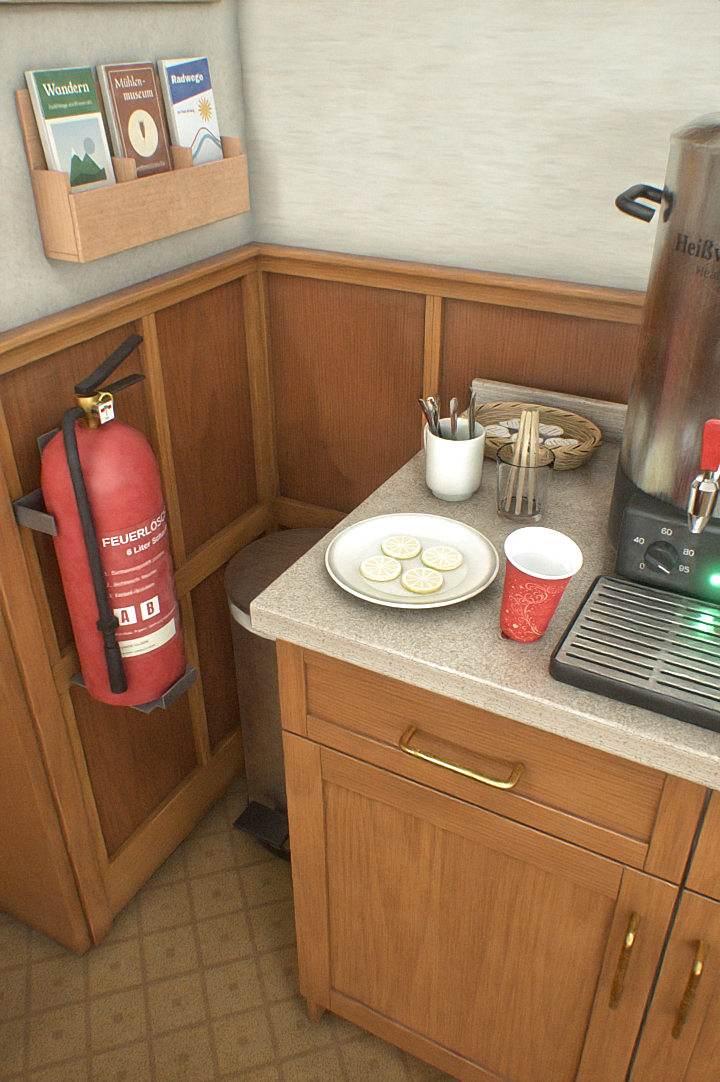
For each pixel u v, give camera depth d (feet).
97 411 3.753
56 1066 4.775
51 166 3.693
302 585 3.444
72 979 5.200
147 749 5.494
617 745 2.808
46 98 3.595
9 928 5.489
